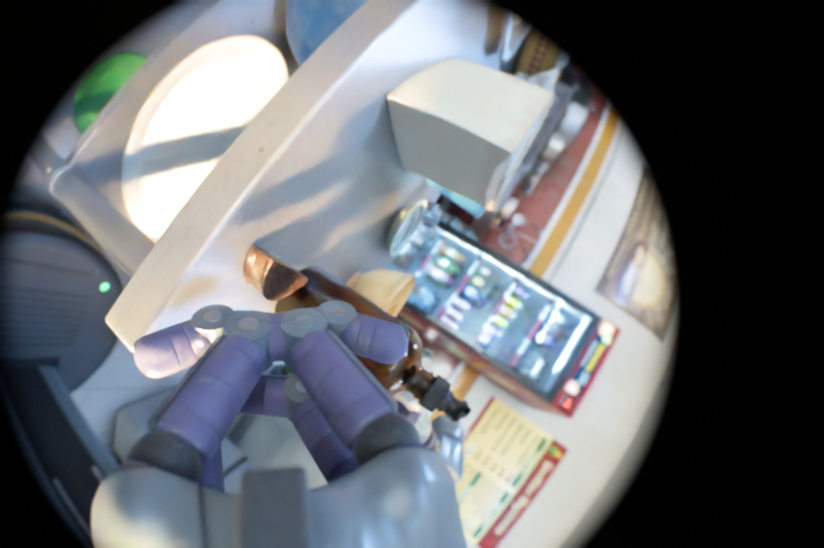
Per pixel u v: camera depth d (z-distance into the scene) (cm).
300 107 19.0
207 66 34.8
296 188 22.0
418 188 45.5
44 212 64.4
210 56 33.8
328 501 6.8
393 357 13.2
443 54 27.1
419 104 23.2
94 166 31.8
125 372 132.9
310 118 18.9
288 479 6.0
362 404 9.9
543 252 262.9
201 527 6.1
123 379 134.1
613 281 243.1
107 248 24.0
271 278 22.0
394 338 13.1
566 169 272.6
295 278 24.9
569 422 230.5
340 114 20.9
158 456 7.9
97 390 123.7
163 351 11.7
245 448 287.4
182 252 18.6
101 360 86.6
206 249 18.4
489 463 238.2
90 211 25.1
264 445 283.7
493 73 26.2
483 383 253.4
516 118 22.4
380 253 49.0
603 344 177.0
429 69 25.8
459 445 57.7
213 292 21.2
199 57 32.5
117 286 78.2
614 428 219.7
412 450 8.1
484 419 246.6
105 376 123.7
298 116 18.8
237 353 11.4
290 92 19.5
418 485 7.3
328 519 6.4
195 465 8.6
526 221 272.0
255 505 5.5
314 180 23.2
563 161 274.8
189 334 12.3
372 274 41.1
